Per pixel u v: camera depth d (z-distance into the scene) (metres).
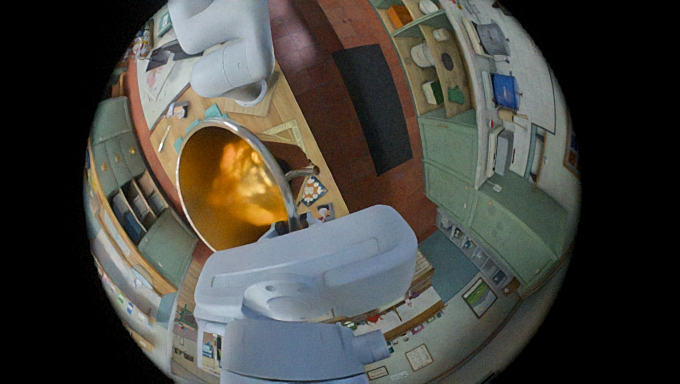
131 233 0.498
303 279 0.077
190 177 0.181
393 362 1.006
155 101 0.273
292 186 0.176
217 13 0.058
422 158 1.741
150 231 0.694
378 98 1.320
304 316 0.090
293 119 0.514
